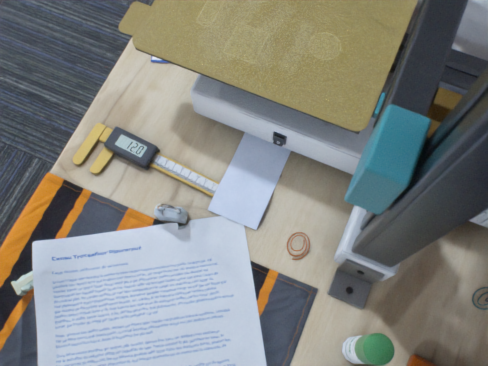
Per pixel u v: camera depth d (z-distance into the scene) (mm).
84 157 543
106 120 563
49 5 1598
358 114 448
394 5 486
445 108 308
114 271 504
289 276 501
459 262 503
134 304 492
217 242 513
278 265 505
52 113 1468
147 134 557
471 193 253
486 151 213
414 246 361
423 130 281
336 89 457
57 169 544
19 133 1448
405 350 476
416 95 305
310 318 487
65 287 497
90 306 493
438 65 312
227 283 498
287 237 514
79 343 481
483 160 220
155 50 474
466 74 486
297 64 466
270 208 525
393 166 274
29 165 1414
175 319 487
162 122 561
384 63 465
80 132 559
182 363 473
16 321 490
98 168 539
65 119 1460
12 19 1583
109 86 578
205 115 539
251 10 488
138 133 557
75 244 512
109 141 540
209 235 515
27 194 1385
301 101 453
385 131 281
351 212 503
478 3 533
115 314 490
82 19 1578
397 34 475
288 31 479
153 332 483
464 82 483
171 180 538
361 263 451
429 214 298
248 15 486
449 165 237
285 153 545
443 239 511
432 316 486
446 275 499
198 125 559
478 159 221
